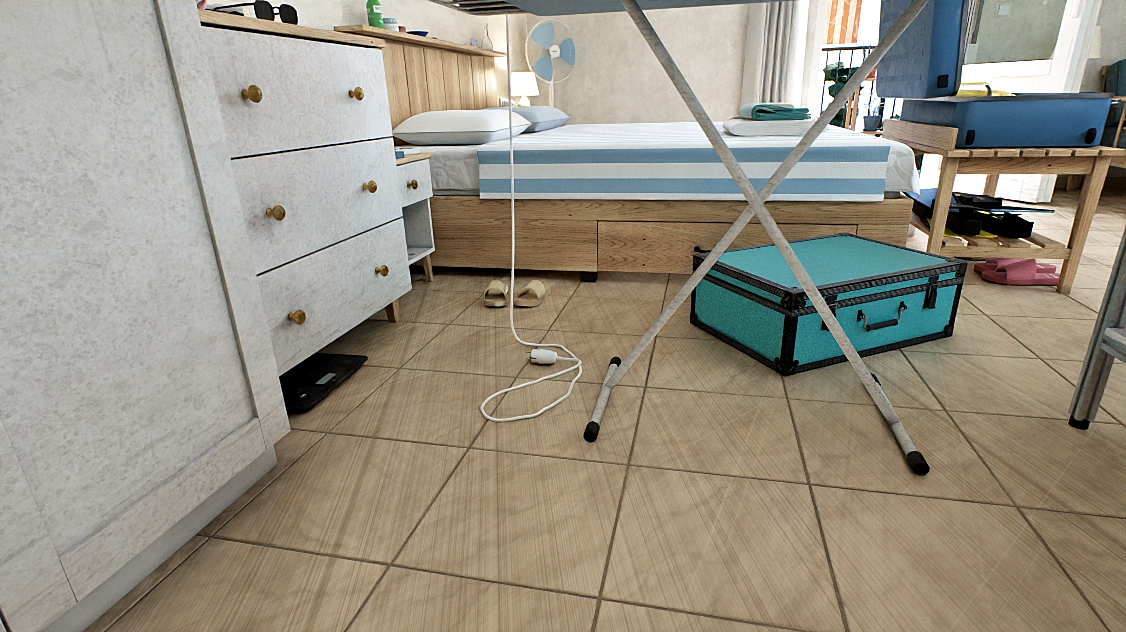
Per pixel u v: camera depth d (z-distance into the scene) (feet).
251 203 4.018
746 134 7.448
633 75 14.348
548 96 14.968
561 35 13.666
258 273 4.116
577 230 7.302
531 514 3.358
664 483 3.590
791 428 4.131
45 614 2.371
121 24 2.578
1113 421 4.095
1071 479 3.511
